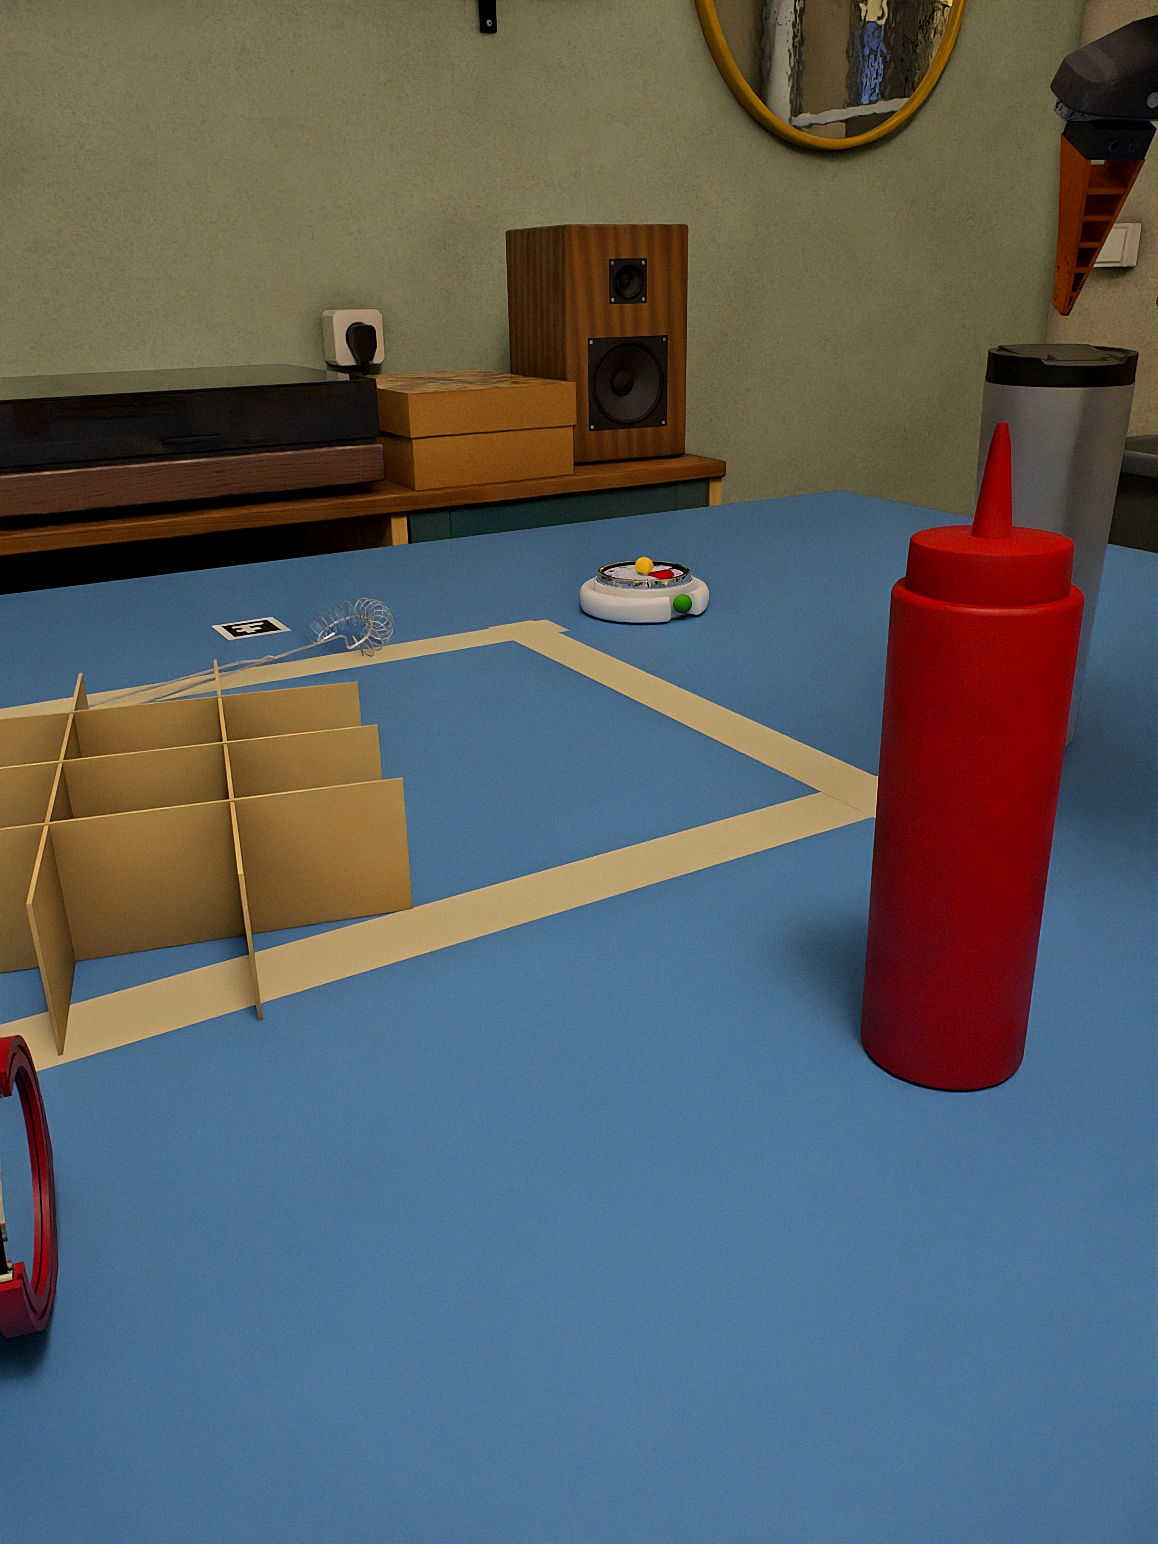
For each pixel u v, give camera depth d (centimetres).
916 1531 26.5
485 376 158.3
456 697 78.9
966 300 230.5
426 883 54.9
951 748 36.2
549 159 181.9
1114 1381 29.9
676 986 46.7
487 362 187.2
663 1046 43.1
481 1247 34.4
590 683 81.2
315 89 163.1
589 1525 26.7
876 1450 28.3
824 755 68.5
